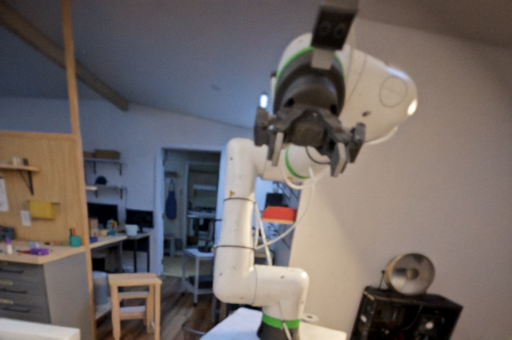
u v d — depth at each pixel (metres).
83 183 2.192
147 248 4.786
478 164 1.568
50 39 2.578
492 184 1.591
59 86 3.768
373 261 1.818
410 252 1.770
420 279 1.754
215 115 3.807
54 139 2.070
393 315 1.714
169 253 6.914
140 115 4.192
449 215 1.672
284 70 0.408
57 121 4.377
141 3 1.731
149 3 1.712
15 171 2.191
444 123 1.527
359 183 1.679
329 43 0.342
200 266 5.954
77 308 2.314
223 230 0.905
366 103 0.461
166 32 1.997
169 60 2.440
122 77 3.159
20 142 2.111
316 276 1.901
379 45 1.454
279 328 0.941
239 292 0.897
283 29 1.660
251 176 0.875
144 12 1.818
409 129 1.557
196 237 8.174
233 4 1.547
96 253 4.909
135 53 2.459
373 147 1.608
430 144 1.567
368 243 1.786
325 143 0.341
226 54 2.108
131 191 4.586
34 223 2.316
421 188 1.645
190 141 4.219
